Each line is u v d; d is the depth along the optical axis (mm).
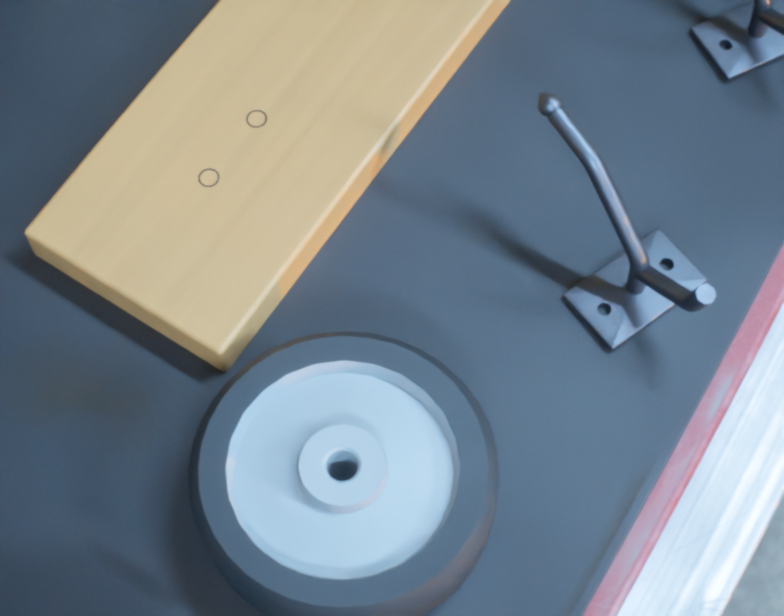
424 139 600
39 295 576
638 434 549
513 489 542
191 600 527
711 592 566
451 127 602
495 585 528
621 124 601
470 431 516
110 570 532
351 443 512
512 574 529
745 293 571
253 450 520
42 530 538
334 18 601
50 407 557
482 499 506
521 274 576
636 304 566
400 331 567
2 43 623
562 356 562
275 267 557
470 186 591
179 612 525
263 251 560
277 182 572
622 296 567
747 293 571
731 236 581
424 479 514
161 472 546
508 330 567
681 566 571
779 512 1446
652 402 554
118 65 617
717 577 568
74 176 575
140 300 553
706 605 564
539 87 609
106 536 537
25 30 625
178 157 577
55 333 569
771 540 1435
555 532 535
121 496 543
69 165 598
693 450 549
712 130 600
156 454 549
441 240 582
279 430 522
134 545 535
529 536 535
